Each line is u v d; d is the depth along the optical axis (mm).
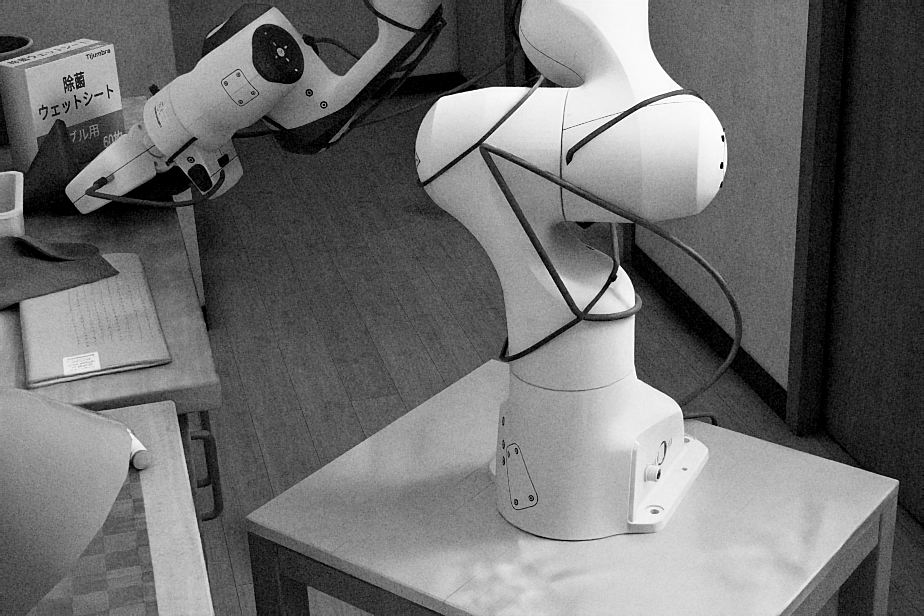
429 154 1201
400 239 4063
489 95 1204
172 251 1598
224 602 2553
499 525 1326
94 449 614
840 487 1359
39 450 598
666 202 1177
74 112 1857
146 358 1340
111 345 1367
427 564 1275
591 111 1175
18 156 1856
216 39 1607
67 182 1681
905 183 2553
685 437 1440
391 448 1460
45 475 593
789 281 2944
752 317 3145
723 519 1319
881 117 2599
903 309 2621
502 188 1178
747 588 1223
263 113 1586
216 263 3962
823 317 2892
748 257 3120
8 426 597
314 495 1386
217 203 4389
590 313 1226
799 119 2801
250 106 1563
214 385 1314
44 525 585
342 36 5214
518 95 1200
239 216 4281
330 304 3684
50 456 599
